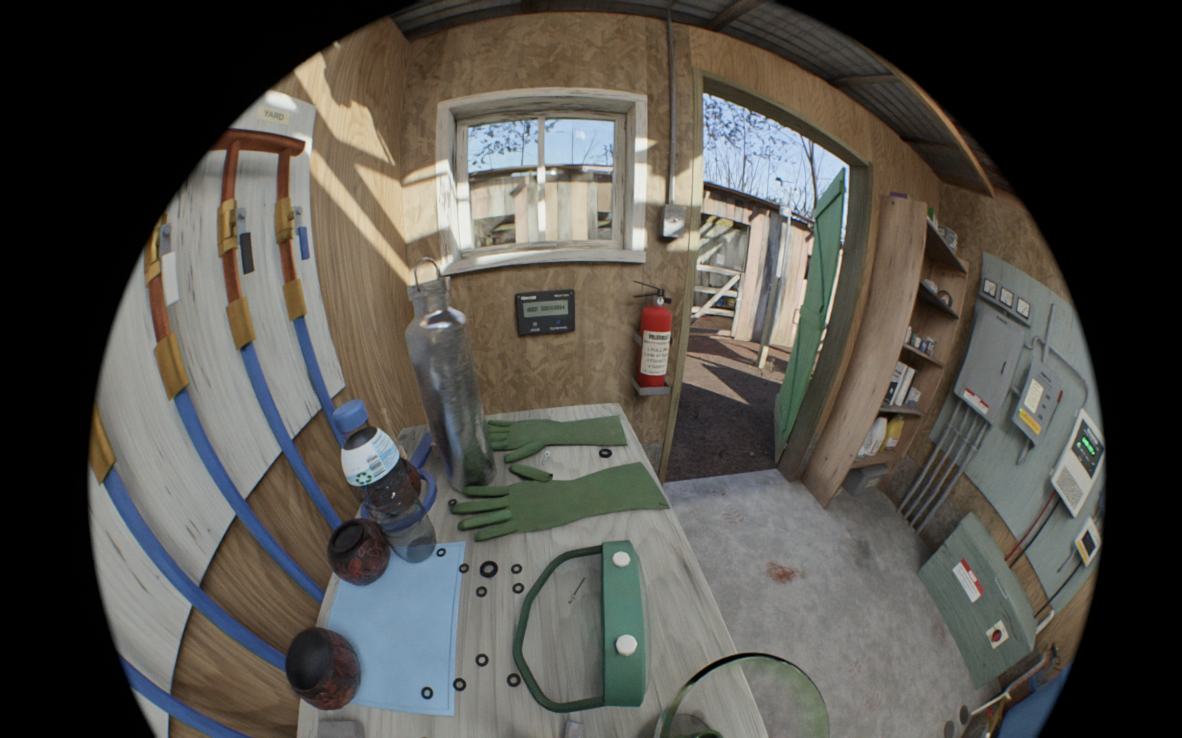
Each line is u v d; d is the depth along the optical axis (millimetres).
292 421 308
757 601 1177
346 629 248
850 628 999
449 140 457
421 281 758
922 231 457
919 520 1360
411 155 443
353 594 284
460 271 753
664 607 301
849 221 780
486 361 1005
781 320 4582
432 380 310
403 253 653
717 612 293
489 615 290
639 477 449
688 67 298
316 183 195
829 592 1164
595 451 512
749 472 1869
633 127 523
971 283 519
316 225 257
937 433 1148
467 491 409
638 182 661
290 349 282
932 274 792
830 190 877
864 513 1557
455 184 623
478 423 381
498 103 397
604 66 313
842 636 979
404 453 489
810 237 3431
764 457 2015
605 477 448
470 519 372
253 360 180
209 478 144
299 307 243
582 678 244
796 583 1226
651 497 418
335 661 175
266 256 165
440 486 441
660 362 1008
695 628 281
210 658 92
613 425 563
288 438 262
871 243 765
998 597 480
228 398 170
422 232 648
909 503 1457
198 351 102
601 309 959
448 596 301
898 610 1000
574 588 319
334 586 289
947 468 1098
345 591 285
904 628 913
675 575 331
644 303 965
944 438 1072
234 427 186
